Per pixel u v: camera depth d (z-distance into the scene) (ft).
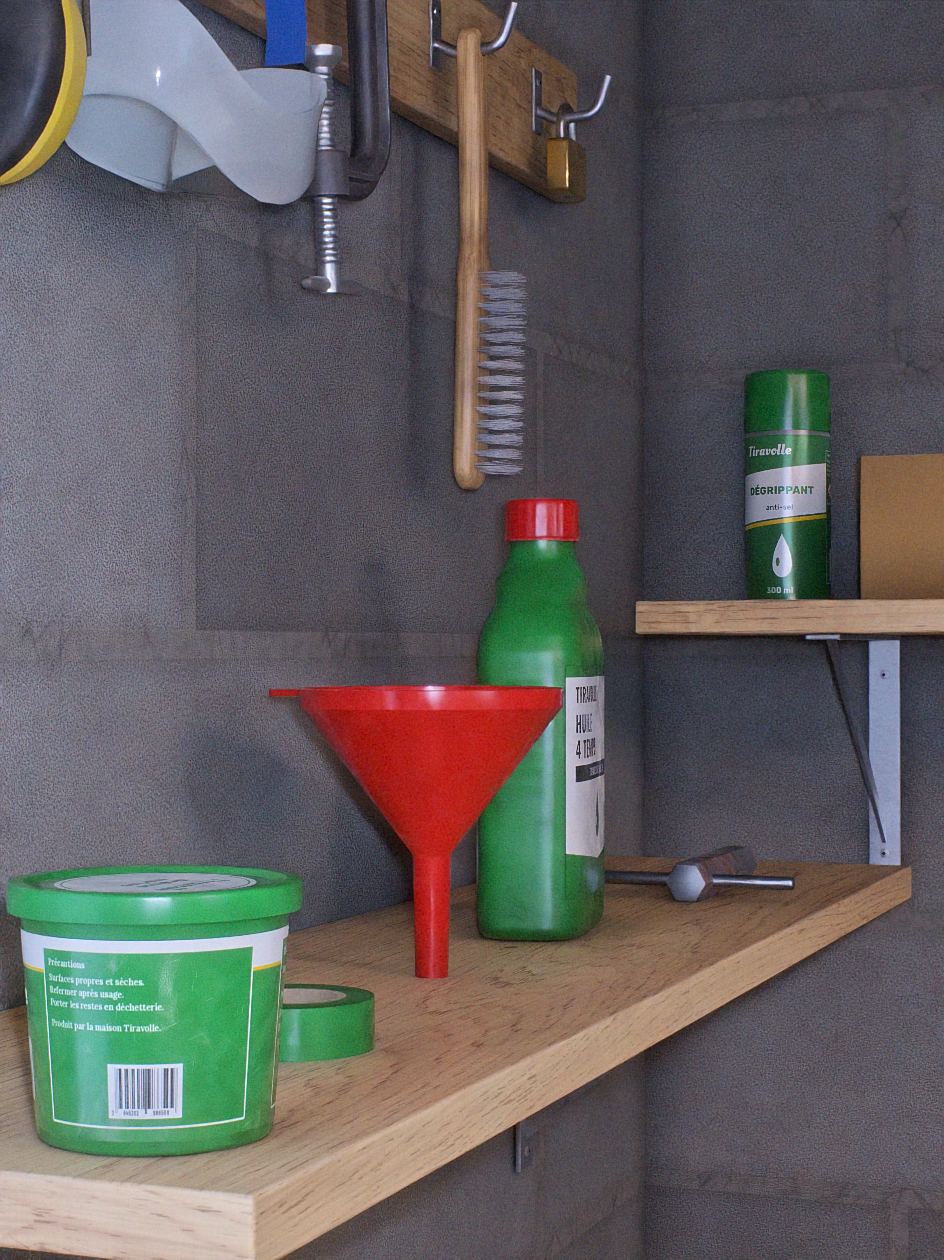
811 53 5.781
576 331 5.395
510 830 3.754
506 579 3.872
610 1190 5.616
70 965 2.172
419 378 4.480
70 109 2.781
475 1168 4.748
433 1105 2.428
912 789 5.672
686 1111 5.873
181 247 3.566
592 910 3.873
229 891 2.171
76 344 3.269
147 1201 2.060
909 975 5.670
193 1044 2.171
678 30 5.908
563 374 5.304
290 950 3.663
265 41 3.846
